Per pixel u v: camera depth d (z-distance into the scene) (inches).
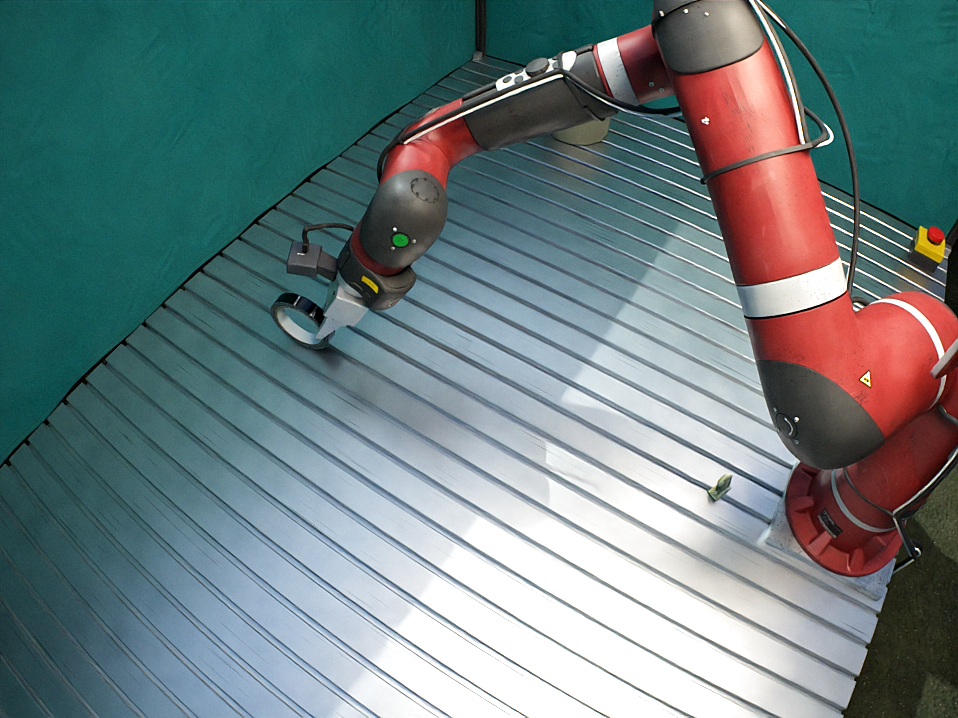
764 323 21.45
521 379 39.57
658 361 40.25
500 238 46.92
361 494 35.14
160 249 41.55
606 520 34.05
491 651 30.44
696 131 21.14
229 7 36.10
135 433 37.39
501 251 46.11
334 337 41.66
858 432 20.73
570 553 33.00
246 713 28.25
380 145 54.17
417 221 28.90
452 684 29.04
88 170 33.28
